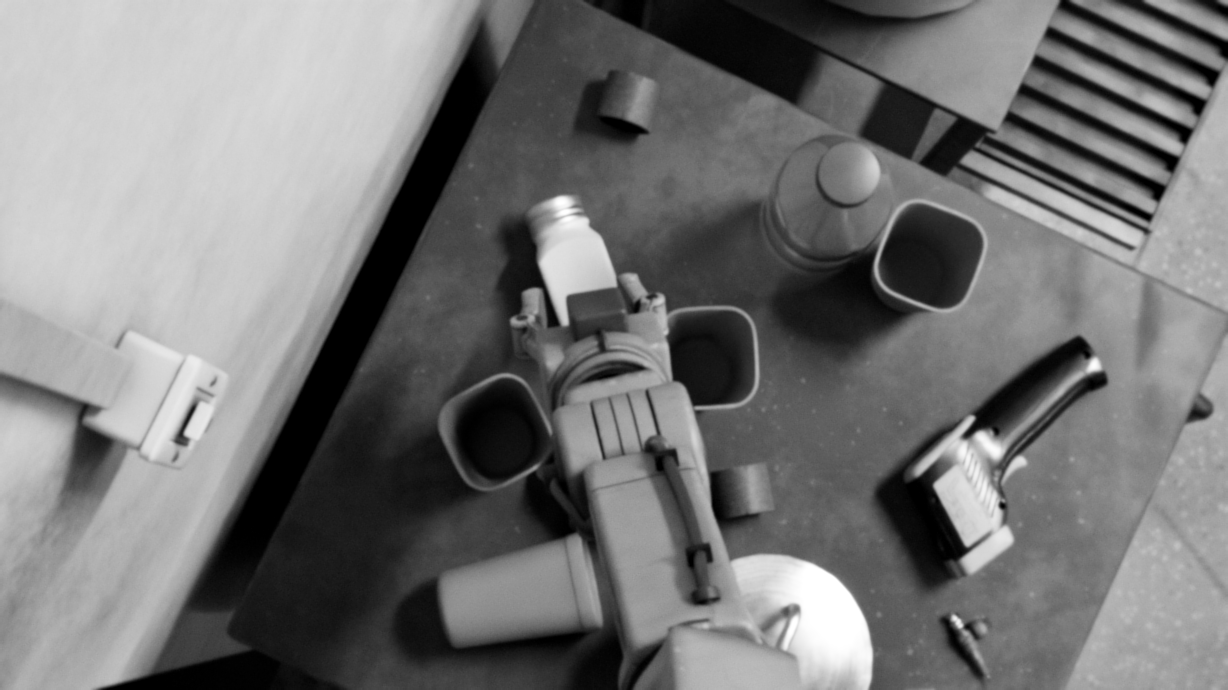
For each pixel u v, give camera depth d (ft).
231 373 4.339
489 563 4.886
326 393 5.723
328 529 5.027
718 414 5.068
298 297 4.668
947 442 4.943
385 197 5.176
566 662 5.011
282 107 3.693
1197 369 5.100
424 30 4.660
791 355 5.084
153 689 7.707
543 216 4.974
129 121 2.874
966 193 5.127
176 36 2.903
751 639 3.304
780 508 5.052
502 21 5.710
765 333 5.087
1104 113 6.518
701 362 5.069
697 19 7.403
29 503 3.293
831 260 5.106
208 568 5.189
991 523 4.925
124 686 7.705
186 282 3.604
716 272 5.098
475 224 5.096
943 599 5.042
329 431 5.048
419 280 5.082
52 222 2.755
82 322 3.105
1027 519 5.062
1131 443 5.082
